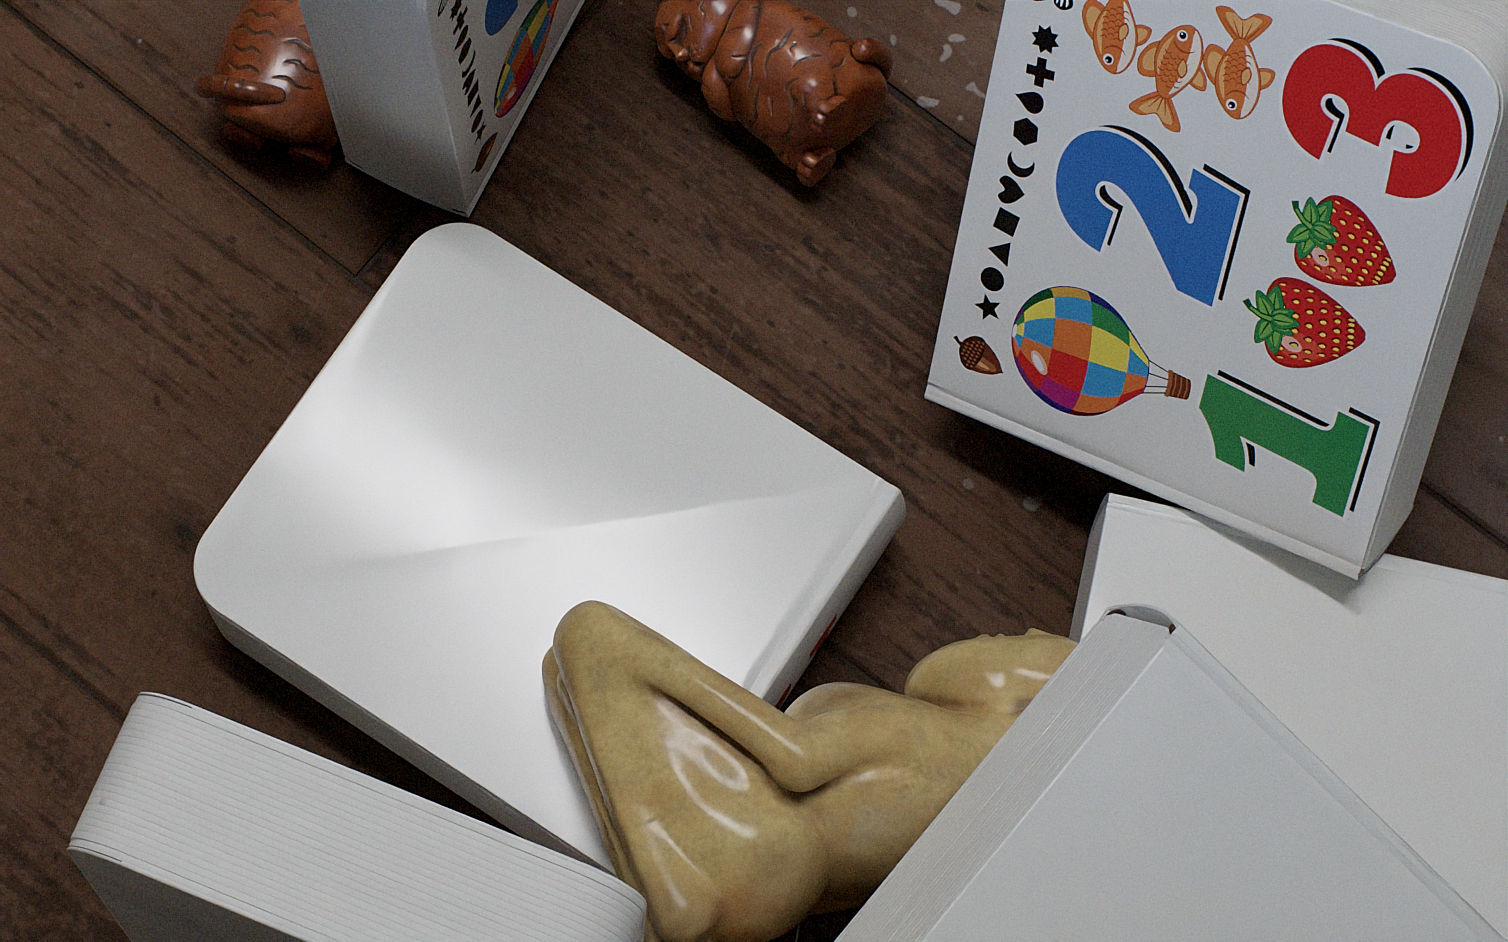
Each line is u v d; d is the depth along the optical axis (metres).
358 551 1.020
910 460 1.076
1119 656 0.913
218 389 1.083
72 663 1.060
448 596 1.016
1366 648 1.010
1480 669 1.008
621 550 1.020
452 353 1.036
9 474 1.077
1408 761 1.001
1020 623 1.062
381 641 1.013
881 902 0.921
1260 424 0.990
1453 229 0.928
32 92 1.111
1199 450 1.005
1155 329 0.995
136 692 1.058
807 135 1.069
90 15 1.117
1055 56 0.971
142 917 0.943
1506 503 1.071
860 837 0.937
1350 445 0.977
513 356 1.036
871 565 1.037
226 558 1.020
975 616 1.063
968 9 1.116
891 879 0.927
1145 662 0.897
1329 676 1.008
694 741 0.934
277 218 1.101
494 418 1.031
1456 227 0.927
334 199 1.100
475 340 1.037
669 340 1.087
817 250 1.095
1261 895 0.912
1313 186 0.945
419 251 1.045
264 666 1.060
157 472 1.076
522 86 1.081
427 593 1.016
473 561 1.019
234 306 1.091
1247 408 0.990
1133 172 0.975
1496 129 0.911
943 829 0.923
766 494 1.024
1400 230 0.937
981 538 1.069
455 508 1.023
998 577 1.066
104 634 1.063
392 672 1.010
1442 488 1.072
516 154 1.104
